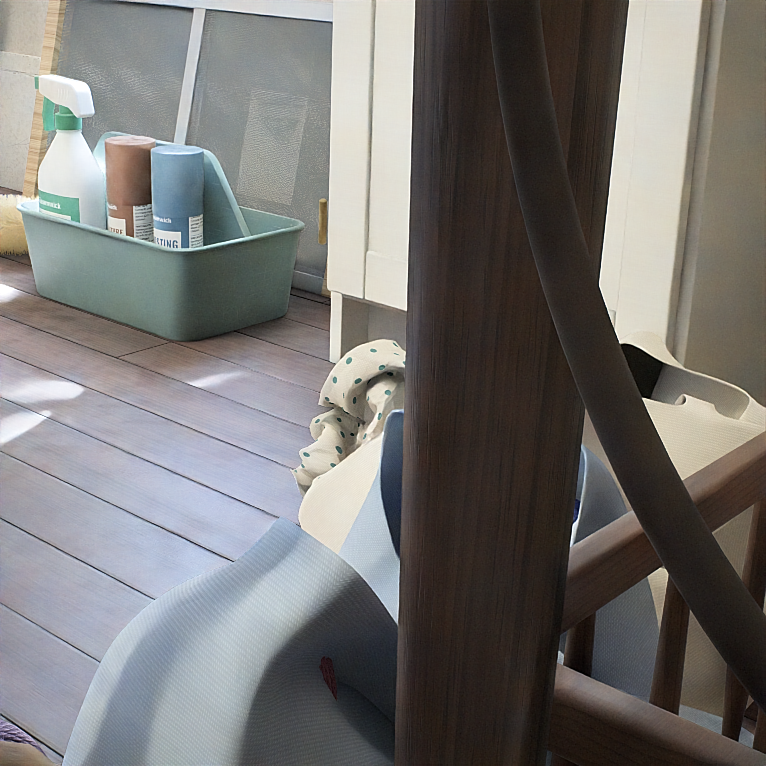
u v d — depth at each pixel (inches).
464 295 9.00
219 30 73.73
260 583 20.84
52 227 64.98
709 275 47.46
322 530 36.34
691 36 43.63
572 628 17.91
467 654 9.95
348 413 39.61
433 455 9.55
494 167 8.64
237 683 20.09
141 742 21.97
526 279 8.90
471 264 8.91
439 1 8.50
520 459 9.38
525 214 5.01
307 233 69.96
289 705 20.93
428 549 9.82
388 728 25.34
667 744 13.58
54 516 43.88
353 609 20.51
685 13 43.57
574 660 18.01
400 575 10.26
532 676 10.16
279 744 20.48
